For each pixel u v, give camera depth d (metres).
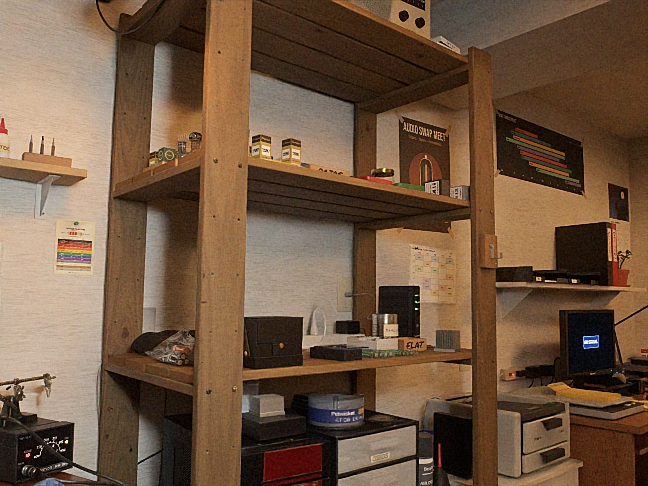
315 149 1.837
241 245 1.044
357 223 1.884
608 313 2.631
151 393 1.432
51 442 1.070
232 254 1.030
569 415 2.004
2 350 1.221
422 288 2.135
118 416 1.335
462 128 2.366
